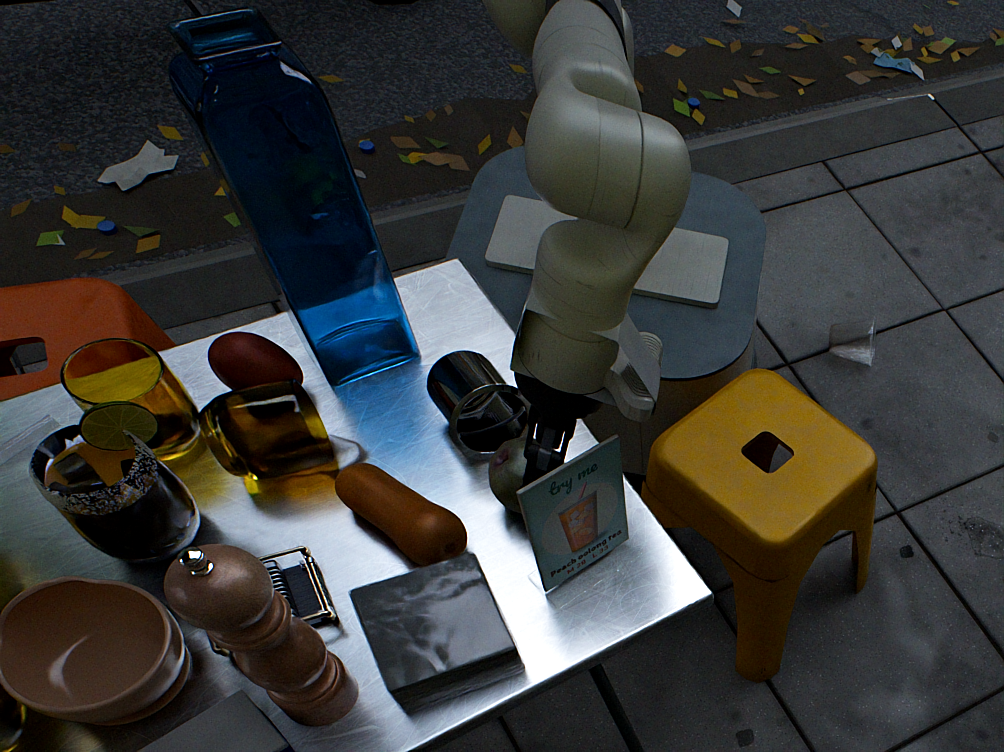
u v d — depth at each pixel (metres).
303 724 0.730
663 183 0.559
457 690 0.758
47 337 1.085
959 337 1.822
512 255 1.293
